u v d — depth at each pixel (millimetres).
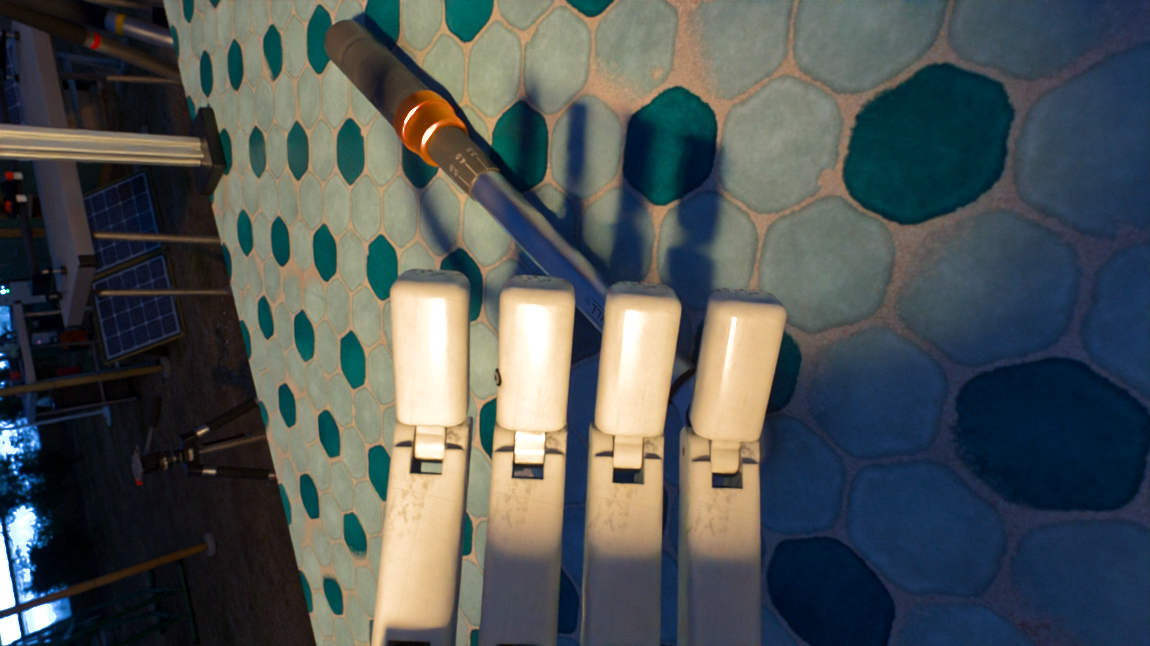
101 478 7983
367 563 452
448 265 329
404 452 123
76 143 509
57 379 4197
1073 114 141
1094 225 141
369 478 432
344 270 419
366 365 413
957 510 168
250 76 496
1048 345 150
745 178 201
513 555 120
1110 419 143
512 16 270
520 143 276
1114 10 134
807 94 183
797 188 189
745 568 122
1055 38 142
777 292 198
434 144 282
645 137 227
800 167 187
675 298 116
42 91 1709
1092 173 140
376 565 441
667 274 228
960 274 161
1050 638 157
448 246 327
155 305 3923
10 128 483
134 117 4165
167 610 5666
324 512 500
